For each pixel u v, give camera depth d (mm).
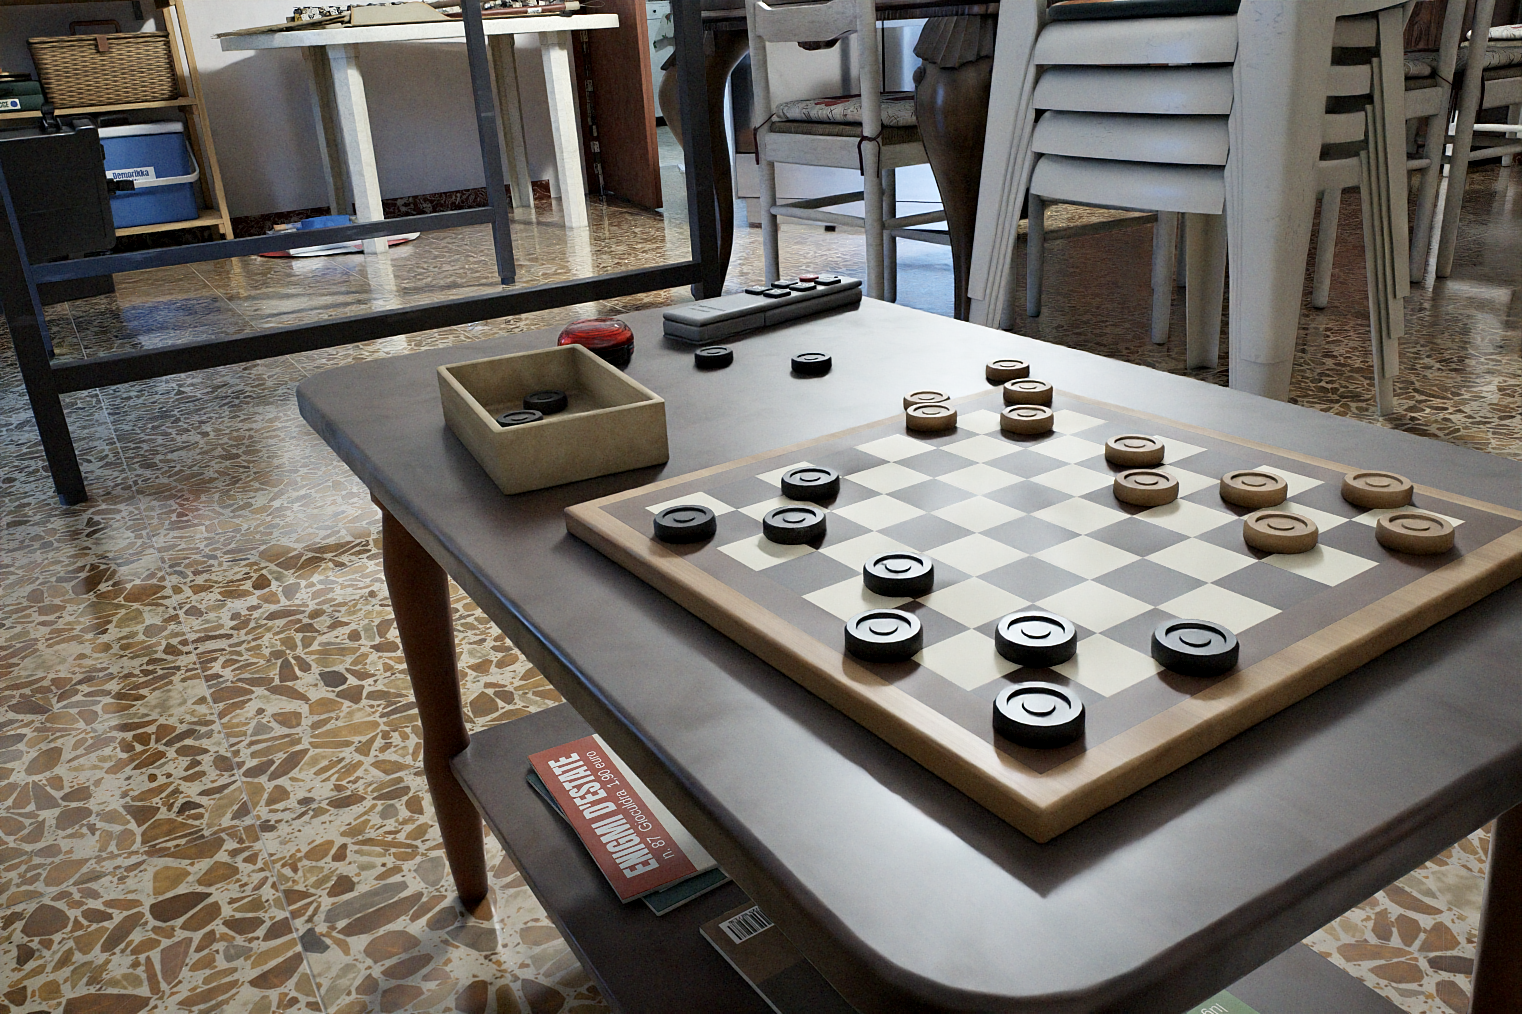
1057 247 3509
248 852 1067
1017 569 463
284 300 3457
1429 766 352
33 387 1868
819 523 499
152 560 1707
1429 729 369
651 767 388
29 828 1120
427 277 3664
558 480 613
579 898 767
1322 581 439
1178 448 577
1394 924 902
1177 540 479
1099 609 429
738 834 344
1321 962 679
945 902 310
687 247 3889
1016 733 351
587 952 721
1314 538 462
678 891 761
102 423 2378
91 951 960
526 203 5076
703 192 2359
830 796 356
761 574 473
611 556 521
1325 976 669
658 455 633
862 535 503
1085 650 402
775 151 2577
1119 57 1699
